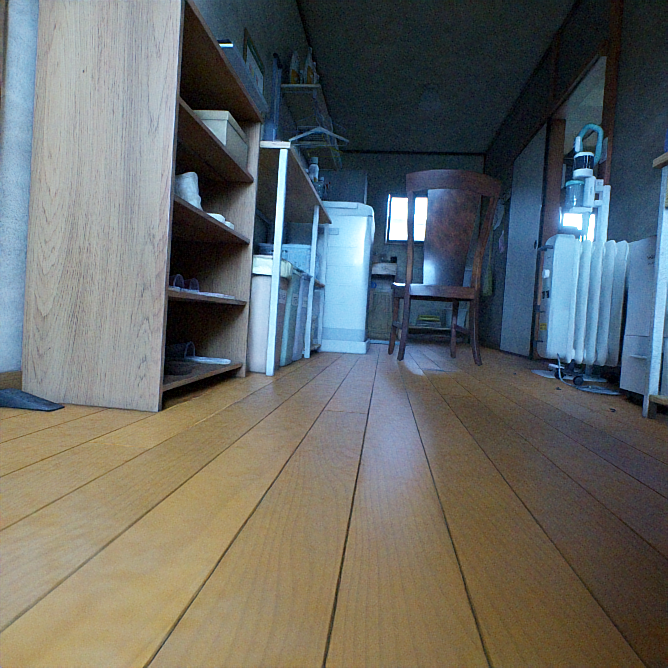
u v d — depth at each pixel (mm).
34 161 957
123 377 941
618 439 962
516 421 1080
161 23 919
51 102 950
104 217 940
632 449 884
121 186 935
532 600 368
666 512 573
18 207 937
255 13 2334
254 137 1494
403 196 5999
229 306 1513
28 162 955
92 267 945
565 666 297
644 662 307
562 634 329
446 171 2448
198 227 1261
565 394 1609
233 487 563
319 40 3660
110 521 454
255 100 1997
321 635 311
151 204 927
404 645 307
